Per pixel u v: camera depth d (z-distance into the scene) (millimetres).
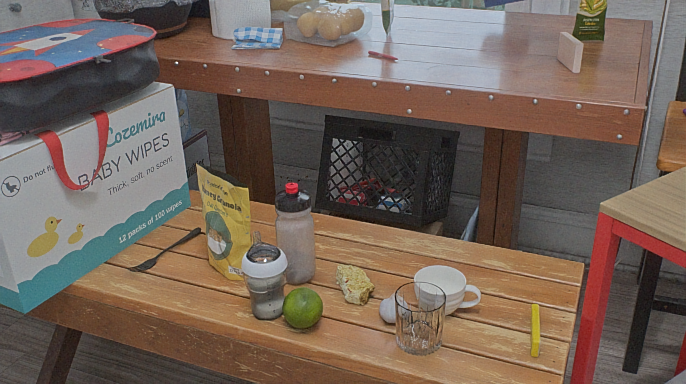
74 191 1304
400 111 1422
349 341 1167
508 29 1751
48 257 1281
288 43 1688
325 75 1455
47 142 1222
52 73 1196
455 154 2197
